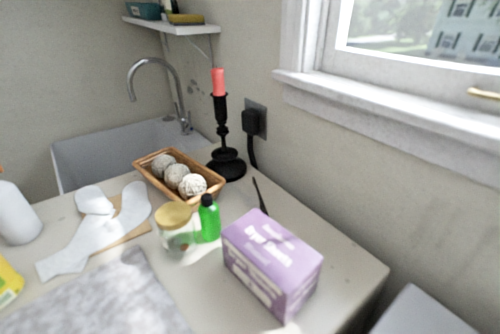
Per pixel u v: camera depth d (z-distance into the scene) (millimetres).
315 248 546
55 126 1131
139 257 513
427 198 474
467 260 458
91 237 551
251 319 423
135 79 1248
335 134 593
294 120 688
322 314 432
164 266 504
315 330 411
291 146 737
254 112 796
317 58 601
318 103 583
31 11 946
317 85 529
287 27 575
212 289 466
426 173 459
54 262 506
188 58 1073
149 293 451
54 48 1022
